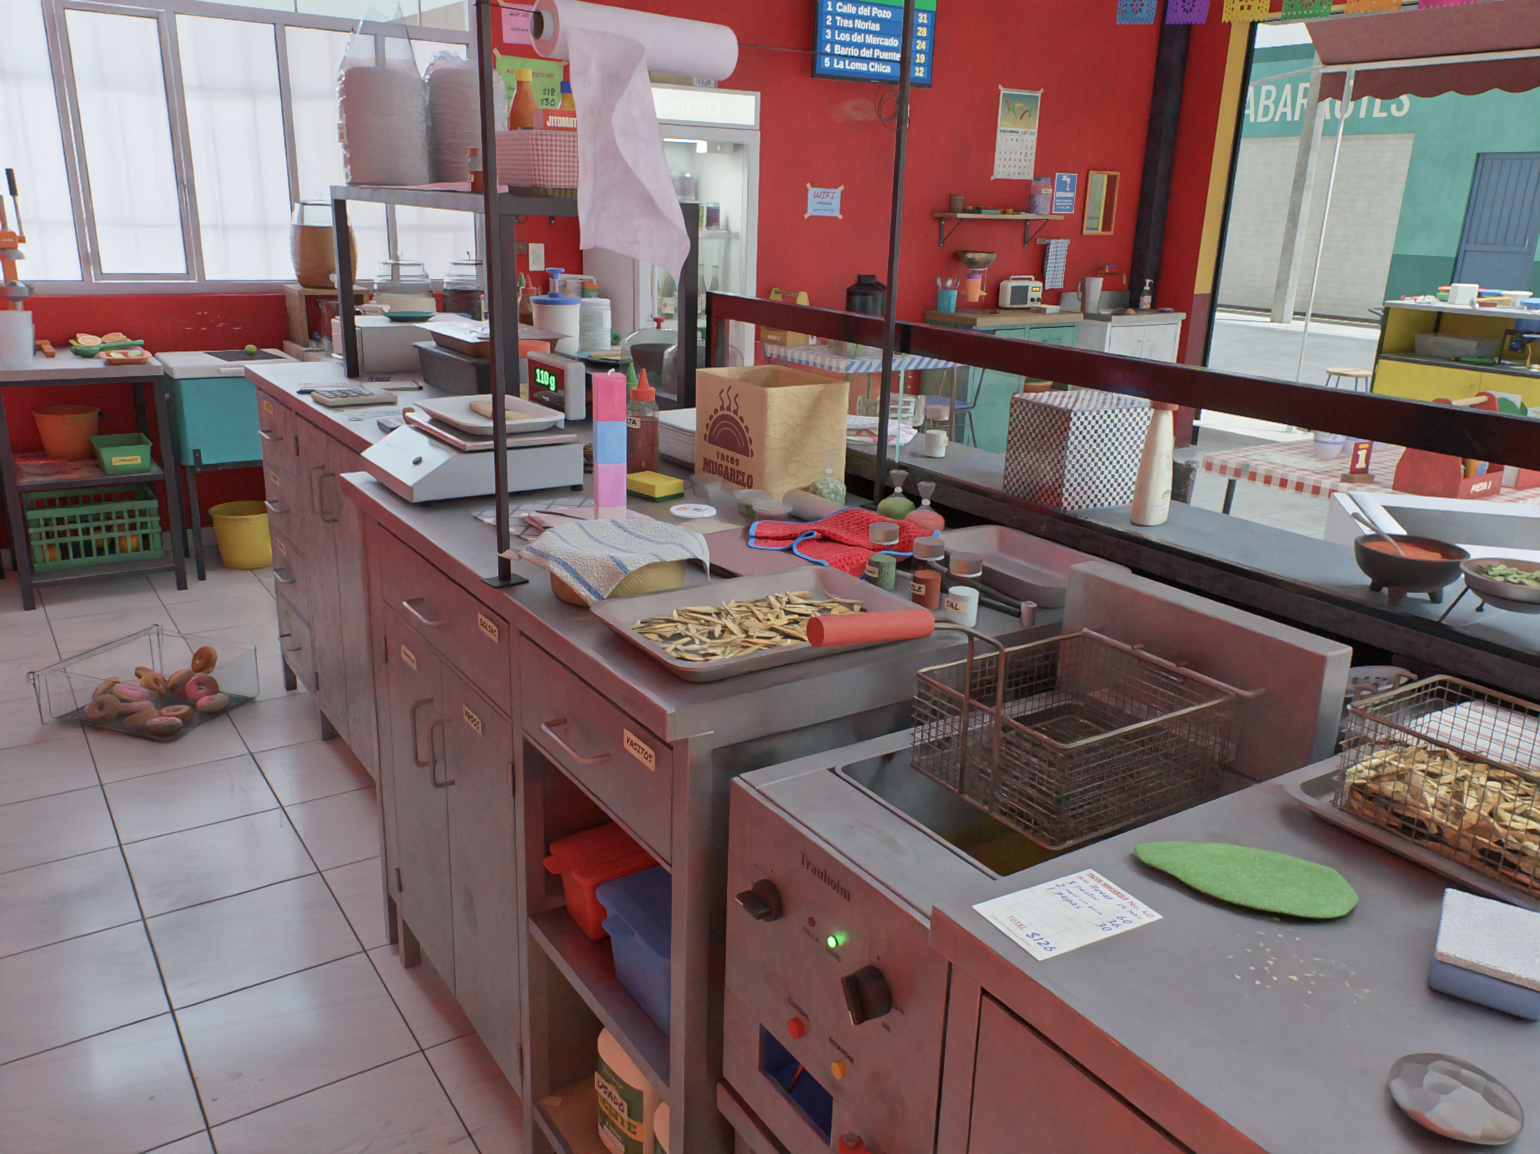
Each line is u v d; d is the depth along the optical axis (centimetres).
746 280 541.4
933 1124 105.6
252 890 264.6
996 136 675.0
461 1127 200.3
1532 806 92.5
